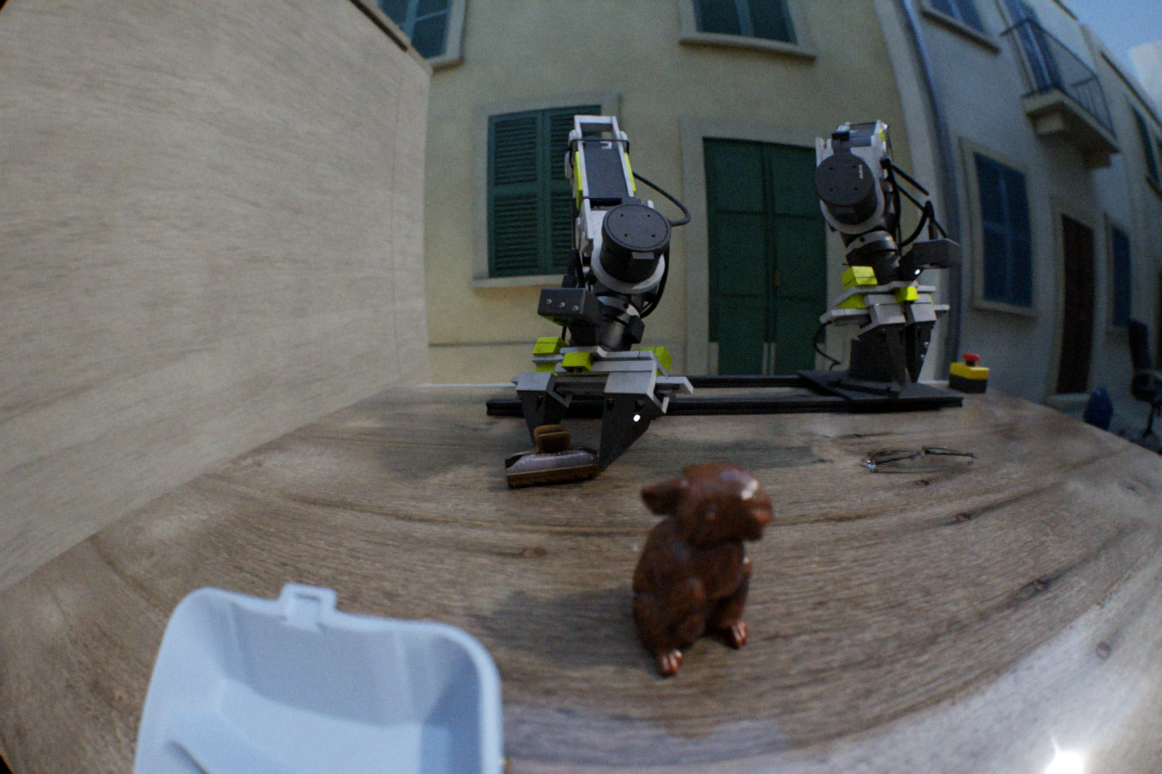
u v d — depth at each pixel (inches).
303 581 7.70
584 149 19.60
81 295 10.01
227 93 18.26
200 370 21.63
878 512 10.37
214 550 7.89
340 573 8.32
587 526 11.27
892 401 20.62
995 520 8.20
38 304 6.48
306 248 33.79
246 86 20.02
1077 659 2.44
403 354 55.75
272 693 3.40
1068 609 3.72
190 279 19.88
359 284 44.08
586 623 7.40
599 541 10.48
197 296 20.83
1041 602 4.46
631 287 14.49
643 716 5.06
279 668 3.56
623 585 8.62
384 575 8.53
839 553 8.81
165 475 17.48
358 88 36.33
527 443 18.19
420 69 49.66
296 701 3.45
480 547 10.13
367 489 13.14
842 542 9.25
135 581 5.22
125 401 14.32
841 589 7.46
